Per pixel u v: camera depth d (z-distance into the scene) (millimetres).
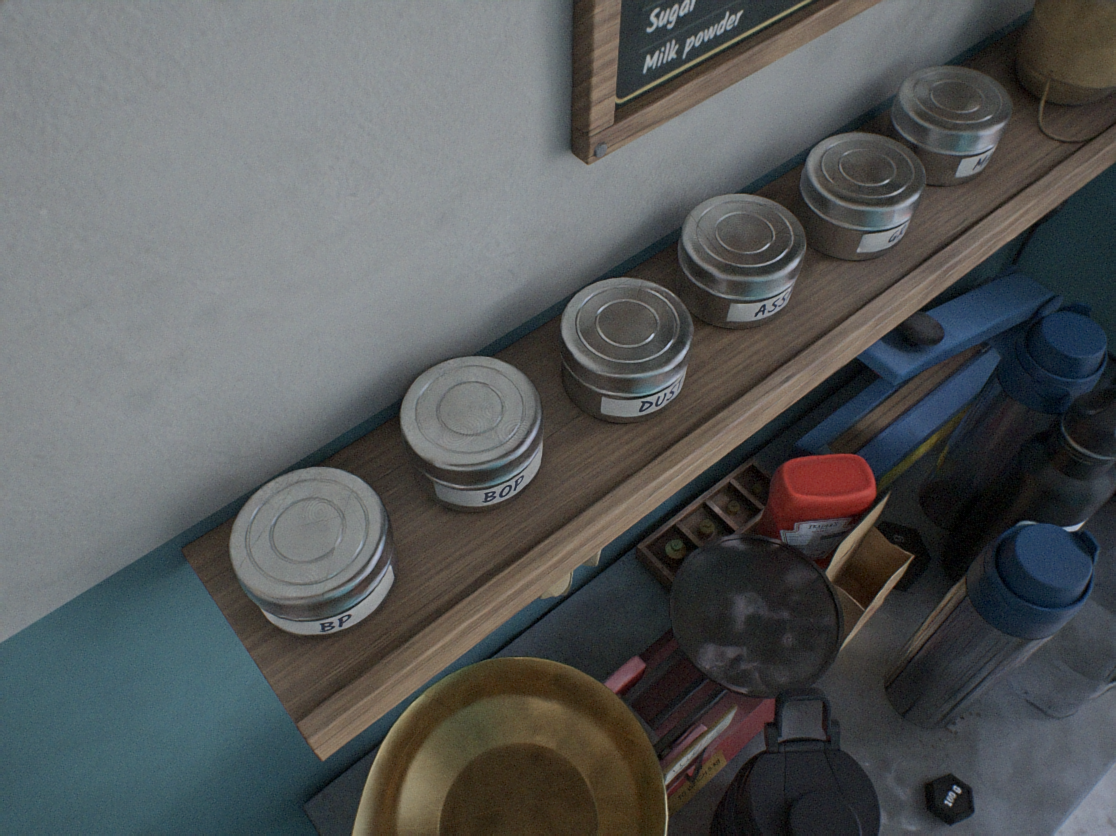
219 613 527
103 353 358
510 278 500
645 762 633
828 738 649
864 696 825
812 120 607
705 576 771
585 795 667
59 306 333
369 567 409
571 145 461
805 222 580
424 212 423
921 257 581
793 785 631
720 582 768
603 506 464
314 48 332
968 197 612
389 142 383
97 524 417
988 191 615
